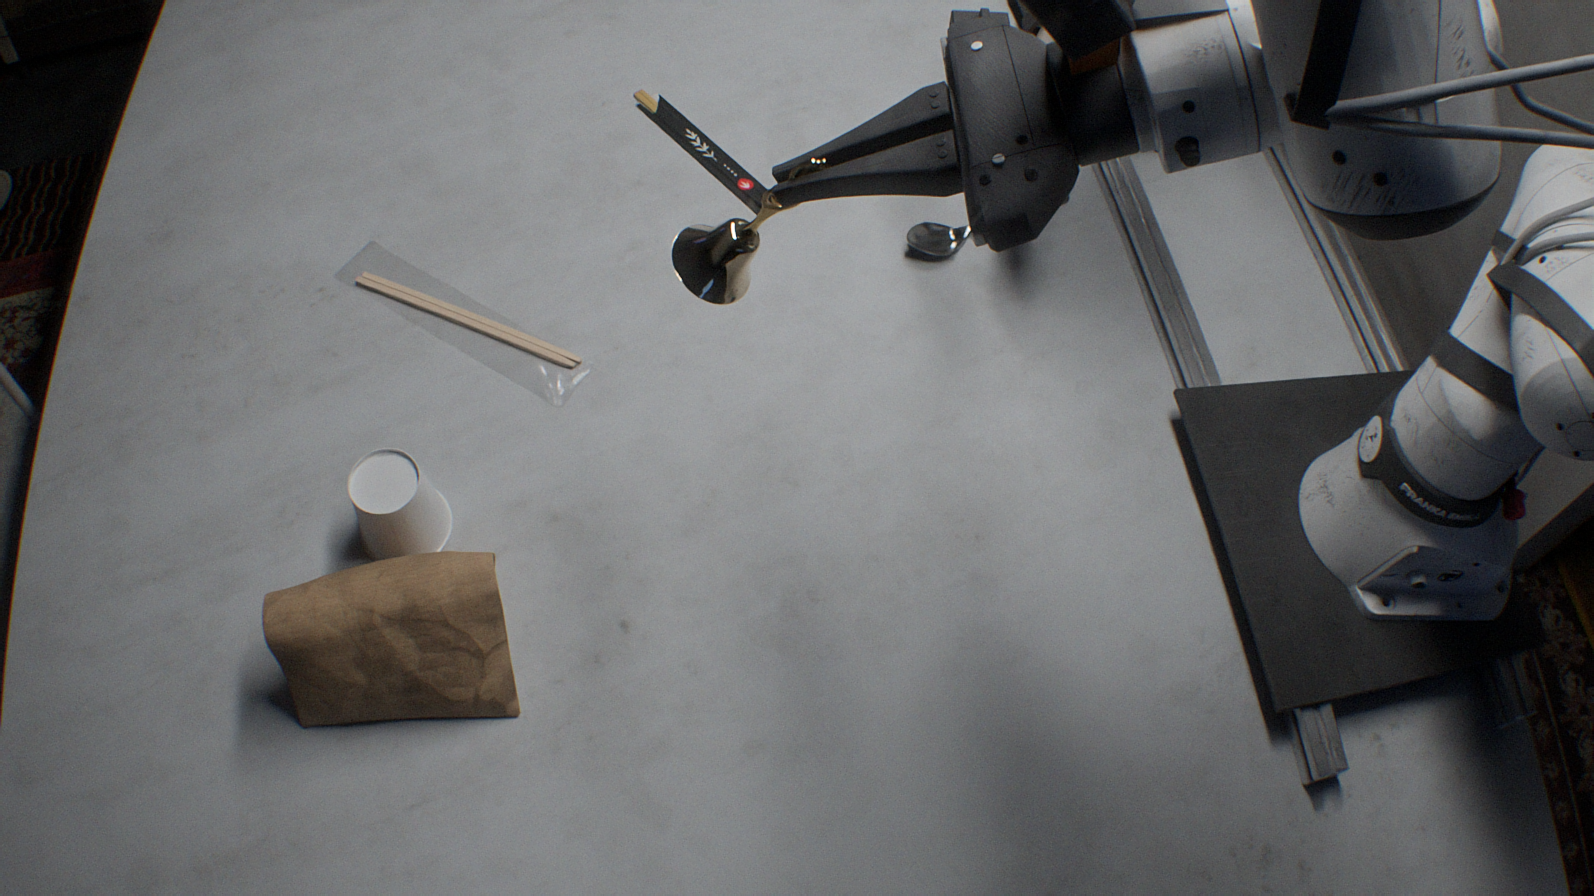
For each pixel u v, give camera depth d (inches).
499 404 36.95
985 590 35.00
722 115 44.38
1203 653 34.44
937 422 37.92
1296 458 36.68
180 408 35.88
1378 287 82.83
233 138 42.29
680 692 32.63
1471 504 29.85
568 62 45.42
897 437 37.51
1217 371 38.55
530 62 45.29
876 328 39.65
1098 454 37.80
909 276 40.94
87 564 32.69
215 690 31.20
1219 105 18.40
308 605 28.80
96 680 30.82
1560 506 63.35
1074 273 41.70
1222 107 18.42
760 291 40.07
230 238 39.67
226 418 35.84
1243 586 34.11
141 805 29.12
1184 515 36.88
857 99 45.45
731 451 36.75
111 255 38.95
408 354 37.66
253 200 40.67
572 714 32.02
